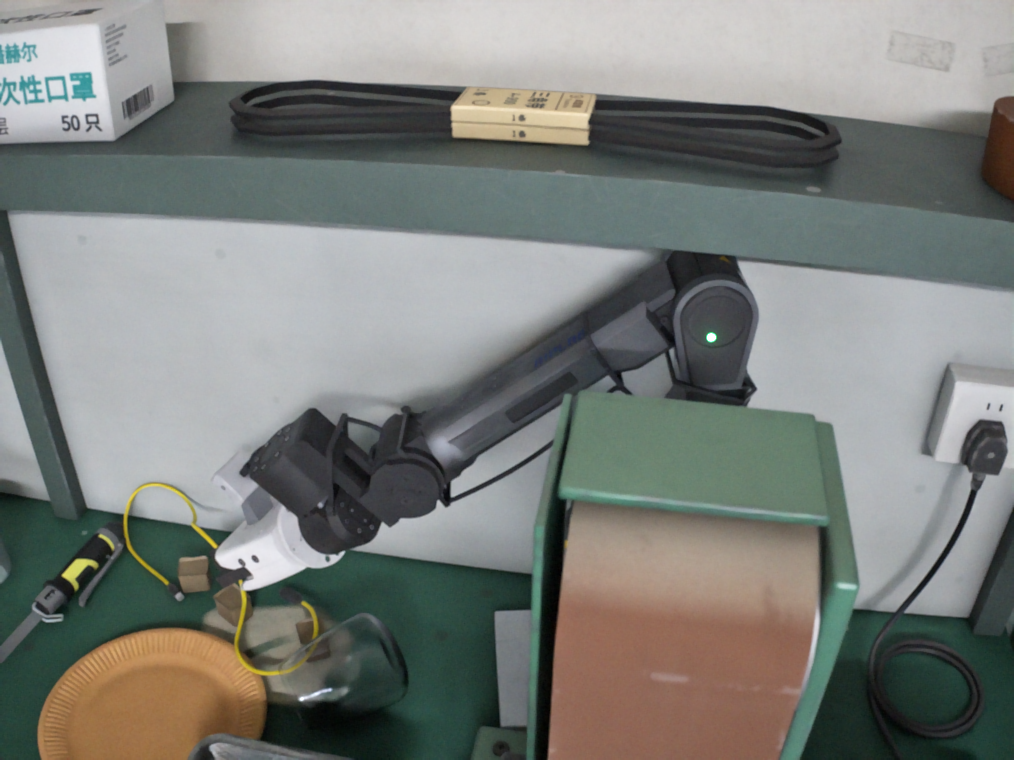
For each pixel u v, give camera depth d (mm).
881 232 498
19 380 977
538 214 530
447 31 740
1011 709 849
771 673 356
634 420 407
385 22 743
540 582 369
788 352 826
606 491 367
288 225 844
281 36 763
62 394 1008
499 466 952
